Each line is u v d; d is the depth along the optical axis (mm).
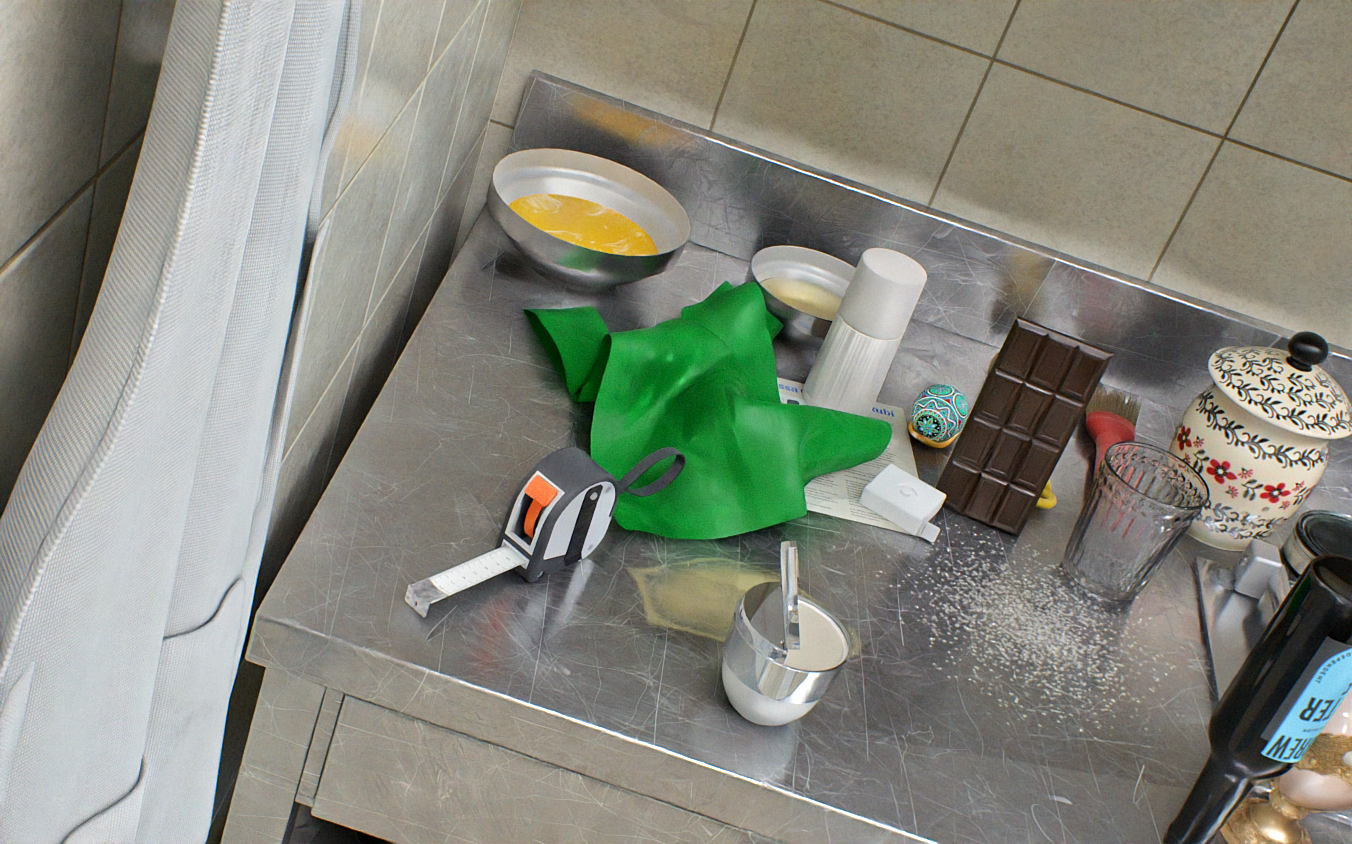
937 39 1605
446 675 1151
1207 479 1499
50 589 590
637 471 1302
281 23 569
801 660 1218
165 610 662
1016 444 1421
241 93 562
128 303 537
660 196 1636
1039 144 1637
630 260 1519
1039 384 1393
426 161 1394
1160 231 1661
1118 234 1669
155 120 529
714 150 1655
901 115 1643
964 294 1689
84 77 588
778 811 1163
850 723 1225
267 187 657
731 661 1171
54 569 587
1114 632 1398
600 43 1653
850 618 1317
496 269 1565
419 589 1187
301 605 1164
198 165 515
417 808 1218
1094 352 1369
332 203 1075
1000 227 1683
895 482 1446
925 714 1255
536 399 1425
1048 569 1440
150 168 531
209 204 571
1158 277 1684
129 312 536
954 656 1316
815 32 1617
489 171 1734
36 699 612
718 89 1658
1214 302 1688
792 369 1574
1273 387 1464
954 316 1702
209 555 751
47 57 551
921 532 1429
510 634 1199
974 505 1457
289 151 653
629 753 1158
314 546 1213
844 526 1407
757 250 1699
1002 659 1330
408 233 1432
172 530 640
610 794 1186
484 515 1291
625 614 1248
